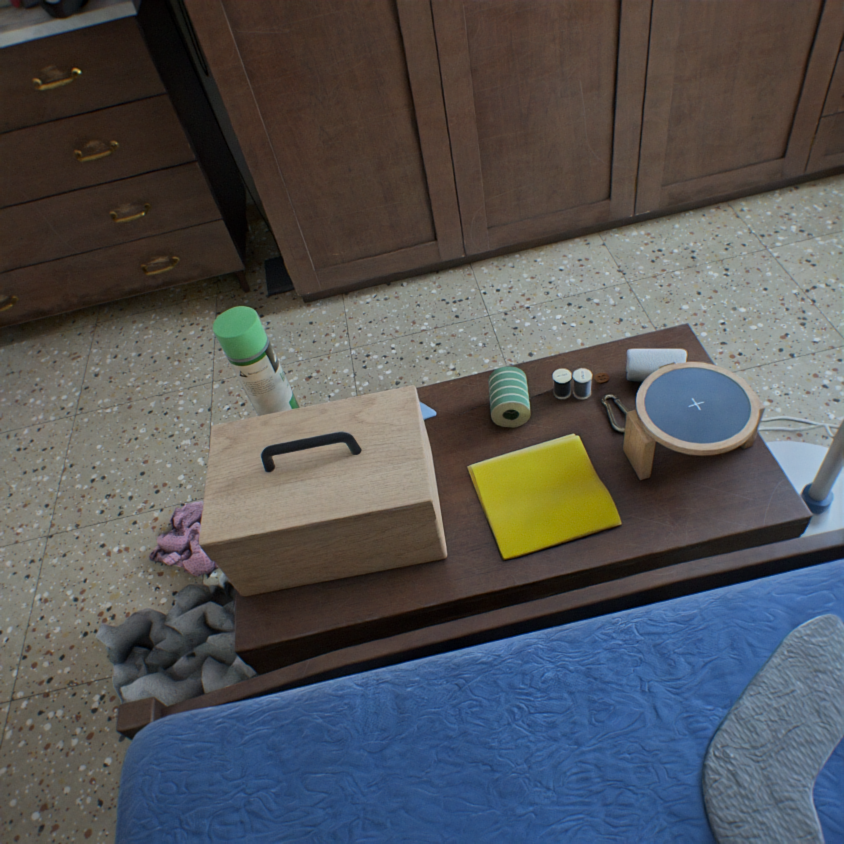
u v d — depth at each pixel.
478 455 1.061
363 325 1.972
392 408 0.949
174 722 0.790
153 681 1.233
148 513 1.659
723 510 0.936
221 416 1.830
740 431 0.893
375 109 1.620
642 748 0.694
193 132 1.792
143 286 2.017
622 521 0.950
